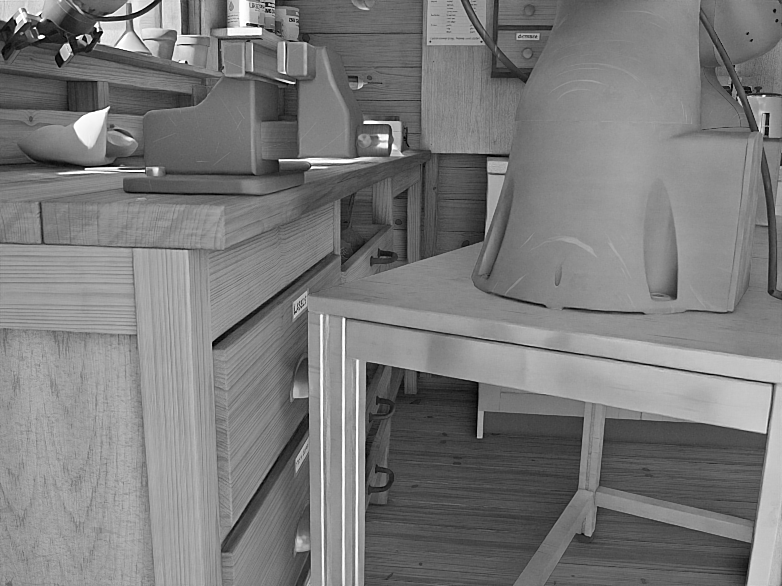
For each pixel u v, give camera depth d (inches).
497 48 28.04
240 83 25.18
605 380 21.70
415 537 69.95
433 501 76.95
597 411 66.21
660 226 24.79
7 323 23.19
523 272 25.68
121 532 25.71
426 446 90.76
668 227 24.69
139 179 24.54
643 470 84.51
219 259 24.64
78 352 24.46
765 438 90.38
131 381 24.42
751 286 29.05
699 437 91.48
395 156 70.25
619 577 63.60
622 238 24.34
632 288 24.18
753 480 81.99
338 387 26.53
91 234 22.00
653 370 20.94
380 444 66.65
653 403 21.11
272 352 29.81
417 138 106.31
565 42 26.84
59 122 52.40
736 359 19.70
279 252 32.00
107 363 24.40
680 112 24.66
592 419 66.87
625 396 21.48
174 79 73.40
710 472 84.01
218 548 25.36
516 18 88.73
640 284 24.19
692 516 63.64
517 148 27.03
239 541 26.60
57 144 40.88
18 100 53.00
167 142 25.95
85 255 22.34
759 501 20.04
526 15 88.51
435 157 103.80
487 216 86.61
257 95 25.52
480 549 67.99
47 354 24.64
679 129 24.71
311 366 26.97
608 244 24.38
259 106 25.80
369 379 68.93
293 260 34.46
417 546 68.40
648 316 23.90
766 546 20.13
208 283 23.50
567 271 24.72
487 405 91.42
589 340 21.64
